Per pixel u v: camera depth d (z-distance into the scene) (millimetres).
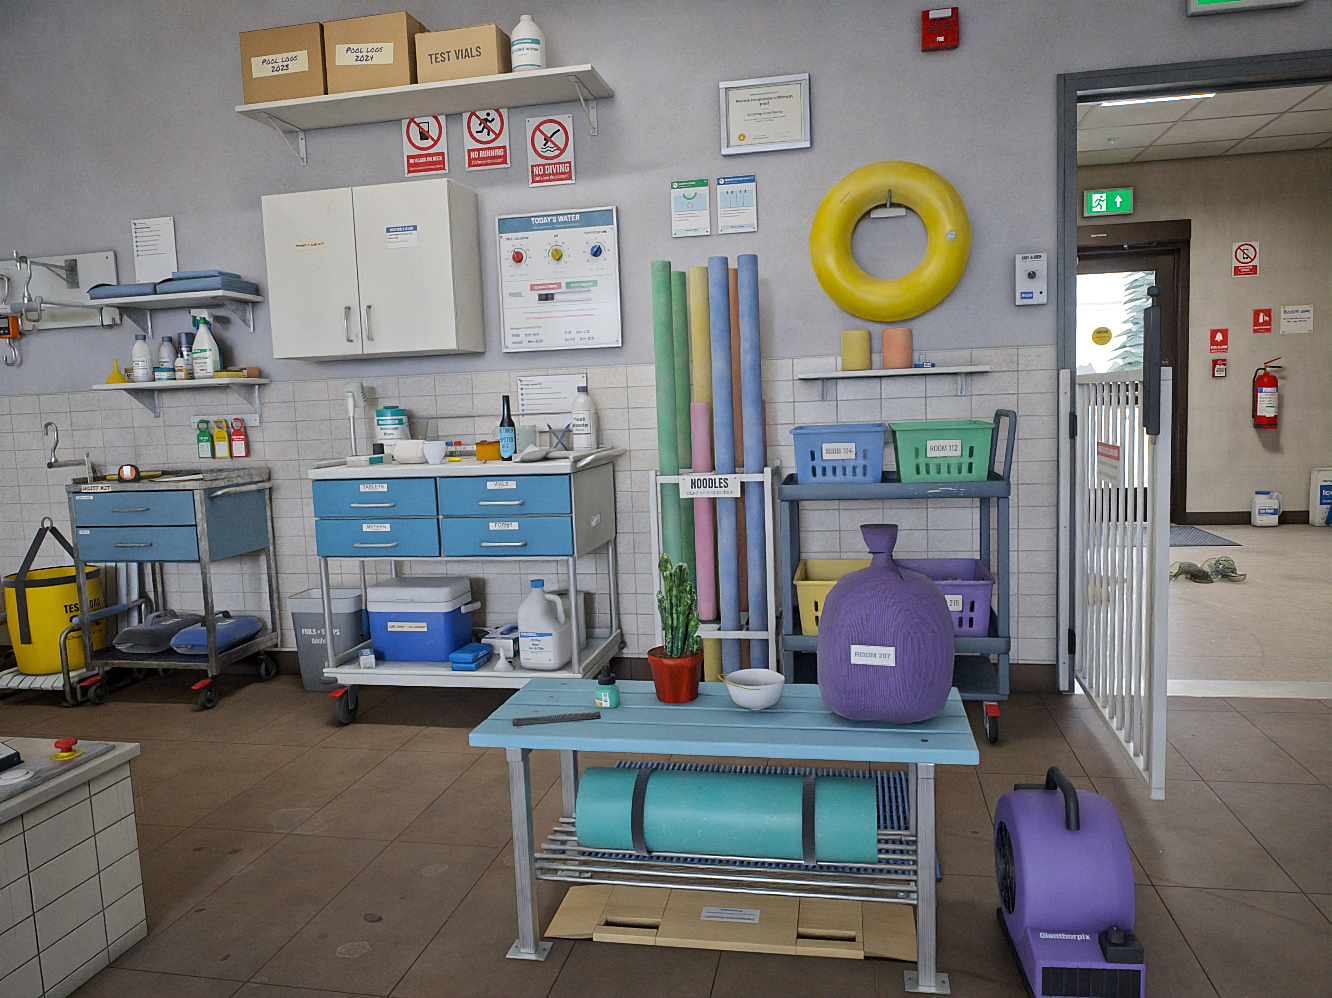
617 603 3645
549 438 3486
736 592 3130
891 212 3275
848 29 3256
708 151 3396
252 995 1770
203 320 3650
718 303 3027
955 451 2868
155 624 3770
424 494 3138
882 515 3410
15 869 1678
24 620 3627
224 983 1811
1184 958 1769
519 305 3579
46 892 1741
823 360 3391
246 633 3785
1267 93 5322
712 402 3282
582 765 2850
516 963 1845
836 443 2934
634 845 1899
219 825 2521
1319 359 6792
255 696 3678
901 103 3248
